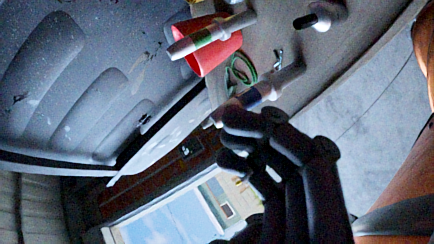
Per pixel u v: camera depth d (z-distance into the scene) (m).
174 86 0.561
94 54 0.249
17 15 0.075
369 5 0.061
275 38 0.191
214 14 0.239
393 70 0.489
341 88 0.946
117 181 2.896
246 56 0.292
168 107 0.636
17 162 0.164
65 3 0.133
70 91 0.254
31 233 1.268
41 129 0.233
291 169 0.063
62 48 0.181
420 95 0.368
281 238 0.053
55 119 0.257
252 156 0.077
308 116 1.526
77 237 2.219
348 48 0.105
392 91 0.551
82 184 2.661
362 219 0.065
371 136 0.846
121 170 0.569
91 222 2.646
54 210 2.118
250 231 0.067
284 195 0.069
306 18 0.083
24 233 1.068
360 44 0.091
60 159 0.331
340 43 0.110
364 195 1.114
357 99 0.849
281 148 0.056
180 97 0.651
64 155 0.339
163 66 0.441
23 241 0.991
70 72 0.228
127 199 2.685
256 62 0.274
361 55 0.096
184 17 0.348
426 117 0.360
